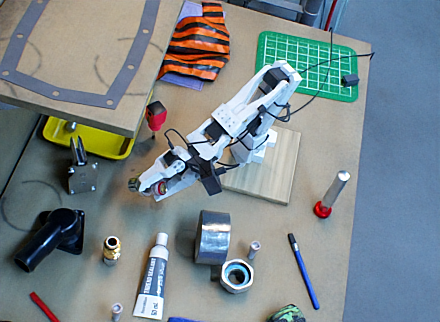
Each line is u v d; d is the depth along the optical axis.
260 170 1.302
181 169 1.108
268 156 1.326
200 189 1.267
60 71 0.881
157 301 1.108
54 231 1.102
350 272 2.256
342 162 1.366
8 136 1.143
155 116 1.221
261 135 1.200
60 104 0.850
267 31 1.547
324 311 1.167
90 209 1.200
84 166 1.147
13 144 1.185
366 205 2.429
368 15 3.046
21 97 0.845
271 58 1.499
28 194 1.195
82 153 1.161
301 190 1.307
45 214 1.167
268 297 1.163
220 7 1.557
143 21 0.960
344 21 2.992
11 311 1.069
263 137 1.211
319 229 1.263
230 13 1.563
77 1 0.961
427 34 3.044
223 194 1.269
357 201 2.432
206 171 1.059
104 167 1.256
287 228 1.251
